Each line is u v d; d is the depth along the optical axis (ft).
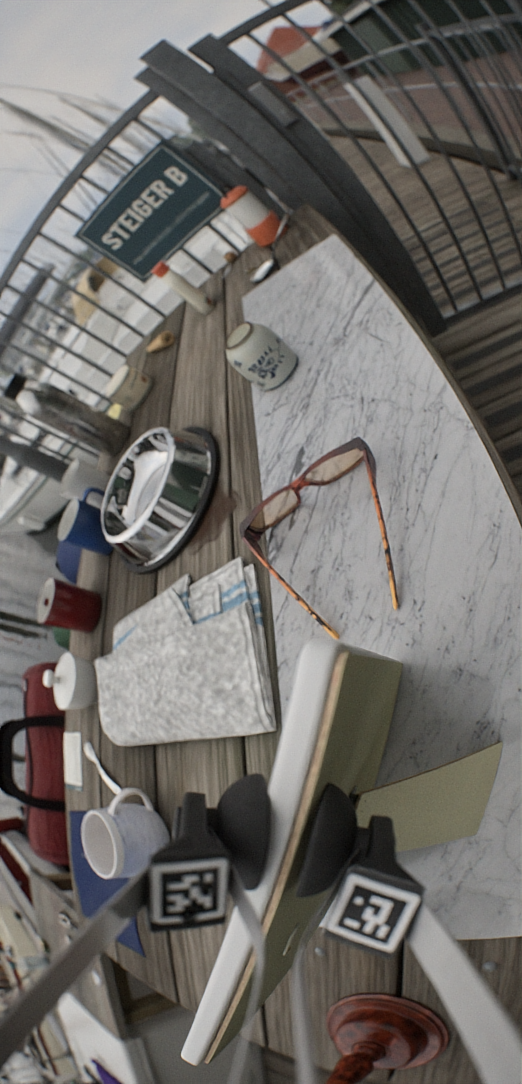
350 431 1.229
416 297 3.274
